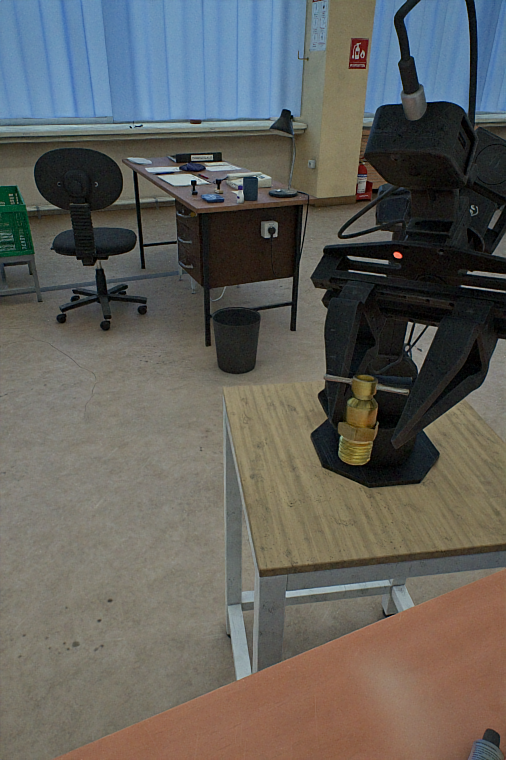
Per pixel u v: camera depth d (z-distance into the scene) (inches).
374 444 35.01
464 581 65.76
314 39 211.90
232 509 49.66
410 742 18.40
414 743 18.38
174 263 166.55
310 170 232.31
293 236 116.03
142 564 67.12
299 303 140.58
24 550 68.77
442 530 31.50
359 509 32.86
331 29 203.61
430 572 31.13
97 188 109.76
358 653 21.10
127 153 216.50
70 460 84.22
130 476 81.21
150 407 97.39
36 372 107.54
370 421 12.83
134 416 94.86
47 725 50.93
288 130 103.87
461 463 36.82
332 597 57.87
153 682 54.52
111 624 59.99
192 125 215.85
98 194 110.40
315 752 18.08
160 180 123.55
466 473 35.93
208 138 226.48
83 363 111.03
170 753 17.98
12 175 203.95
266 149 238.53
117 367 109.82
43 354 114.10
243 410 41.96
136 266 163.52
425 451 37.30
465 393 12.83
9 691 53.59
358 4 203.51
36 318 129.75
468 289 12.75
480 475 35.78
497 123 268.82
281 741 18.35
